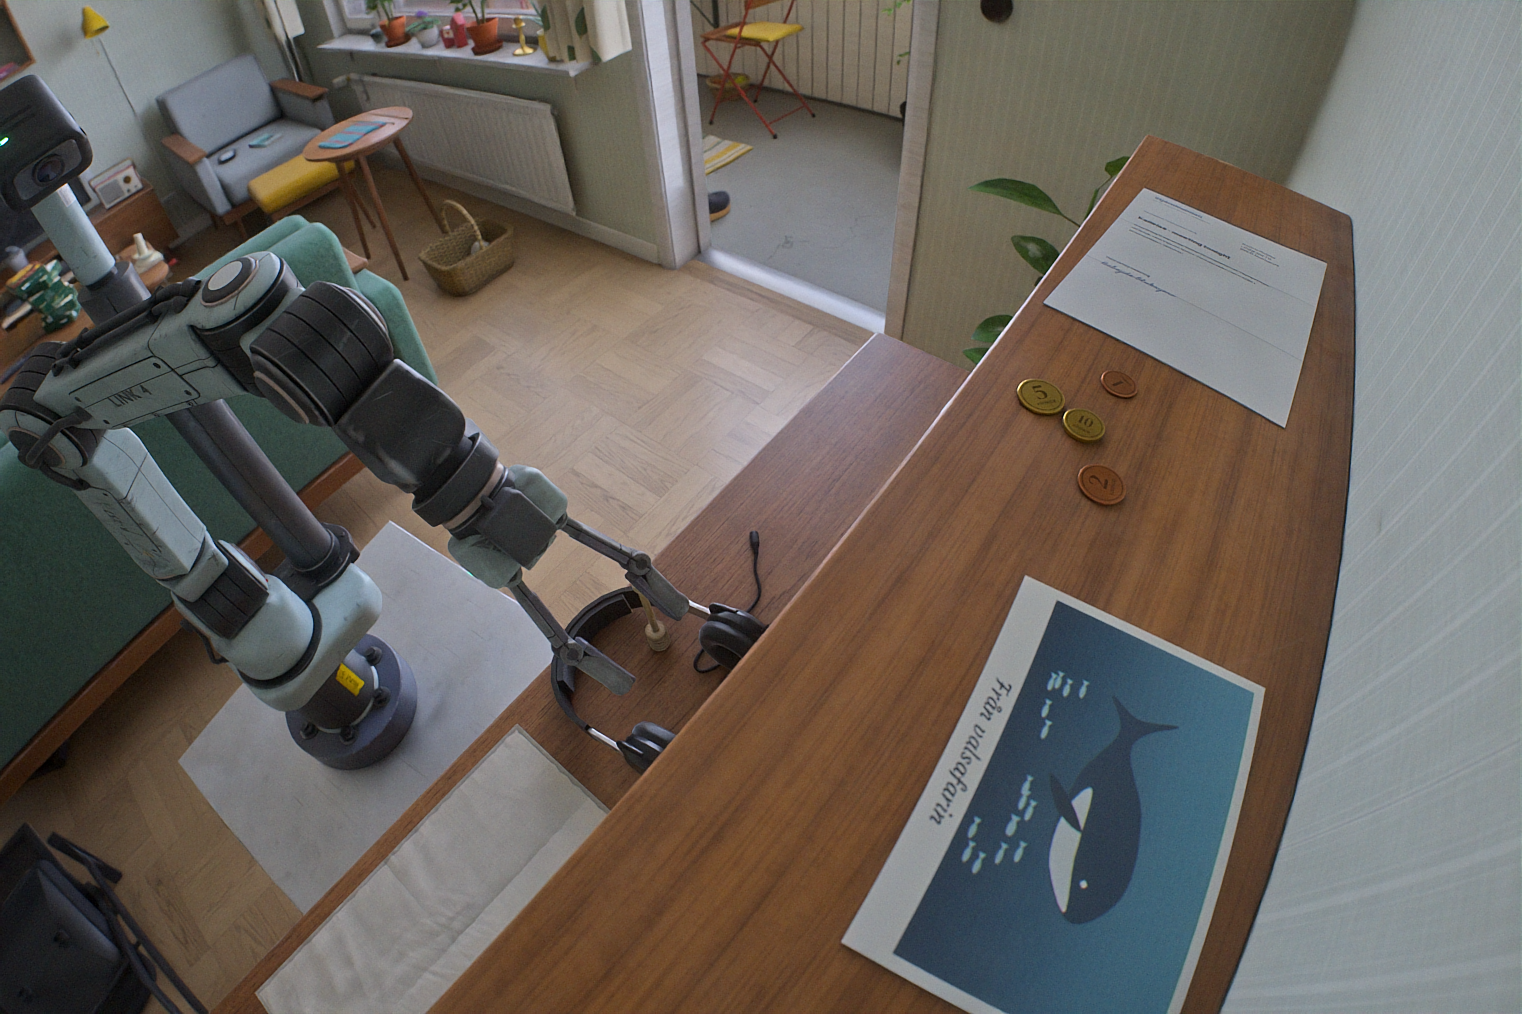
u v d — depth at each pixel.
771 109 3.378
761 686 0.232
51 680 1.046
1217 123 1.033
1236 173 0.479
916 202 1.594
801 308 2.217
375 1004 0.427
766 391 1.972
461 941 0.465
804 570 0.679
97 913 0.964
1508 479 0.139
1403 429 0.229
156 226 2.690
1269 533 0.255
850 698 0.227
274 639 0.590
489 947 0.178
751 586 0.671
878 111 3.236
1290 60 0.872
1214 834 0.182
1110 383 0.315
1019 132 1.316
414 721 0.767
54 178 0.299
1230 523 0.260
